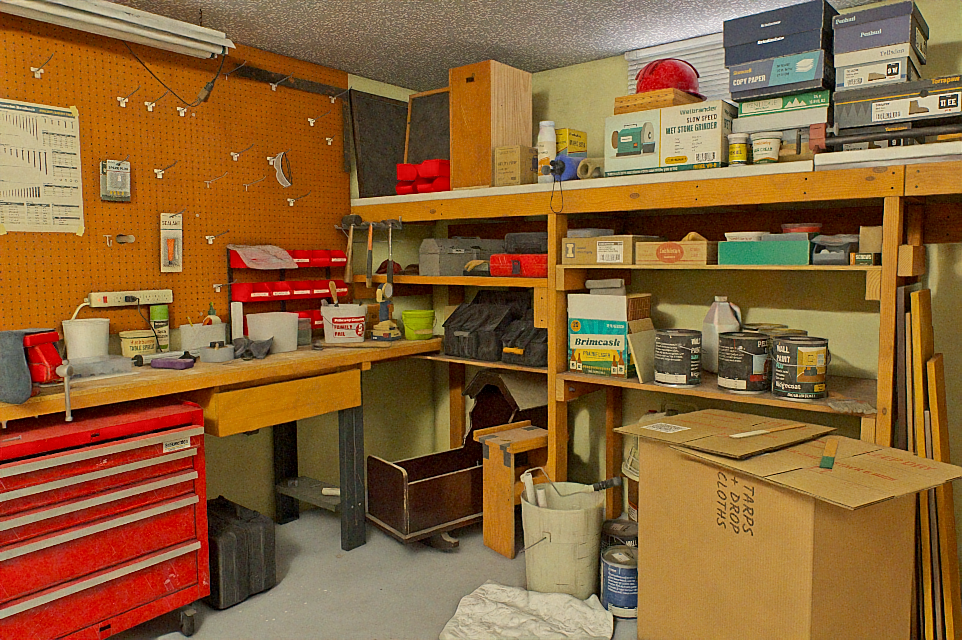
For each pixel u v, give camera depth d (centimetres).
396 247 374.1
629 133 250.6
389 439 376.1
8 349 184.0
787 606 172.6
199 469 222.8
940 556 199.7
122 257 259.5
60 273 243.2
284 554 285.3
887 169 198.3
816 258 212.5
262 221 305.8
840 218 258.8
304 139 321.4
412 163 338.8
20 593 184.6
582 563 236.3
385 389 372.2
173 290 275.4
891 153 197.7
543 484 260.6
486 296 332.7
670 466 204.1
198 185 281.8
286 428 321.1
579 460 342.8
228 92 290.4
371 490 293.5
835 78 224.4
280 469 319.4
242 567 243.2
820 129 211.2
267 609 240.8
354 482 288.8
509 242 294.4
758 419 224.2
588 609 228.3
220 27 273.1
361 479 291.7
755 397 226.5
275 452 315.8
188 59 276.6
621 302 260.1
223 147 289.7
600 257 259.6
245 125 297.3
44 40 236.2
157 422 211.4
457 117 299.7
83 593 197.1
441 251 313.7
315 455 337.2
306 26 272.6
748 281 285.6
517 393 305.6
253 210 302.0
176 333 279.7
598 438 335.2
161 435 205.4
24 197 233.5
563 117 335.9
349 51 306.3
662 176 241.5
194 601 246.8
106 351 244.9
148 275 267.4
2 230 228.9
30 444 184.6
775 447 188.8
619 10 257.1
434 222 390.7
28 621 186.4
